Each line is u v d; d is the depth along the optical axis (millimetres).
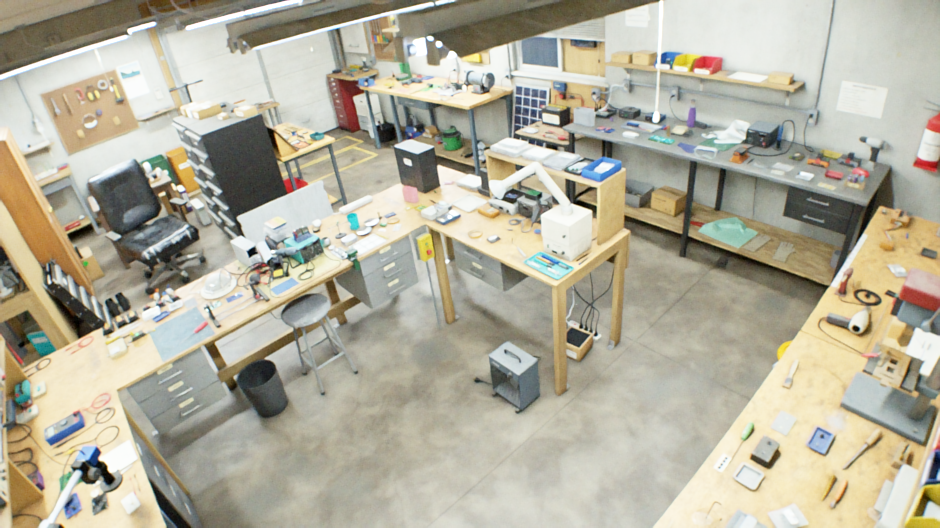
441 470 2764
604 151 5006
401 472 2785
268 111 7343
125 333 2747
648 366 3183
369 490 2712
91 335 2775
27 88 5403
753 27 3438
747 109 3764
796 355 1925
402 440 2969
